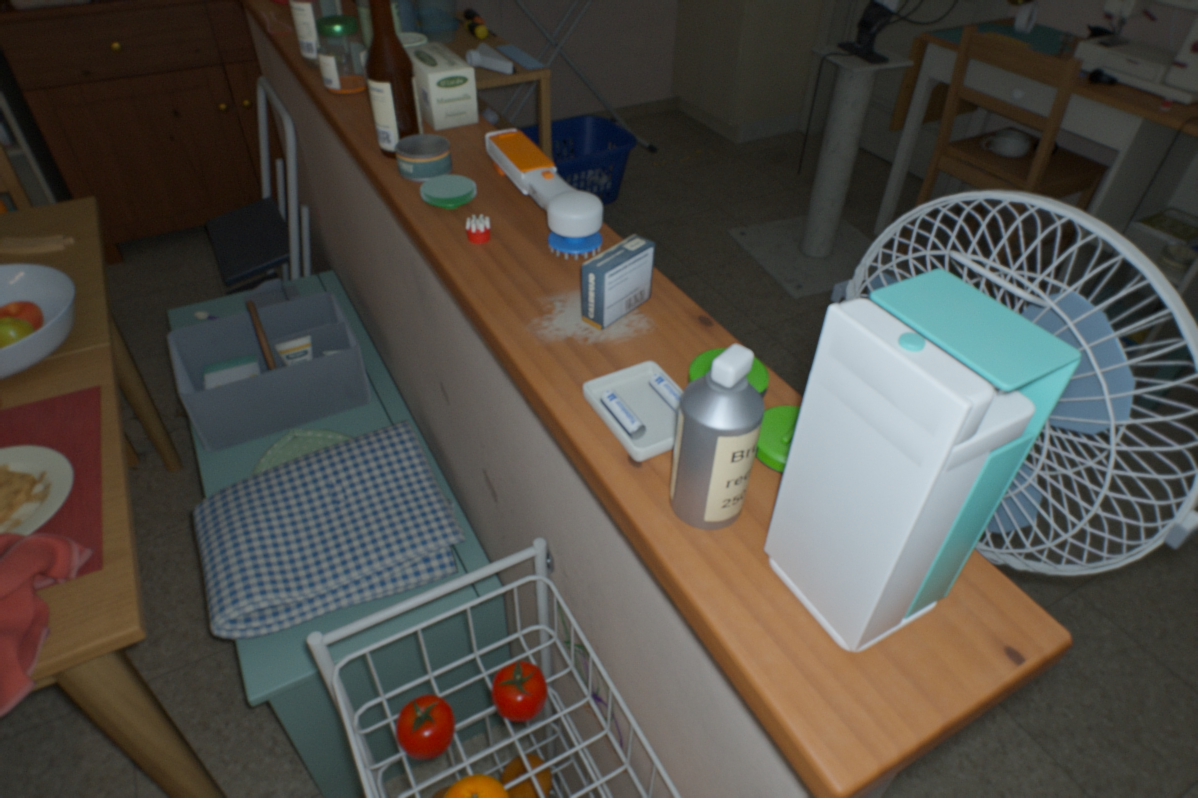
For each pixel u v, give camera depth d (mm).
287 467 1312
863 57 2423
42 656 812
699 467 480
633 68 3840
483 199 888
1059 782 1453
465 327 933
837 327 366
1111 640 1689
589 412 608
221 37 2527
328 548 1202
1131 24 2446
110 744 1475
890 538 380
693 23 3683
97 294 1339
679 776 736
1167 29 2363
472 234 802
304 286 1892
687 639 608
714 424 454
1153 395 2243
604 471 559
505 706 849
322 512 1250
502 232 829
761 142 3792
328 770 1306
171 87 2541
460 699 1385
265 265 1936
